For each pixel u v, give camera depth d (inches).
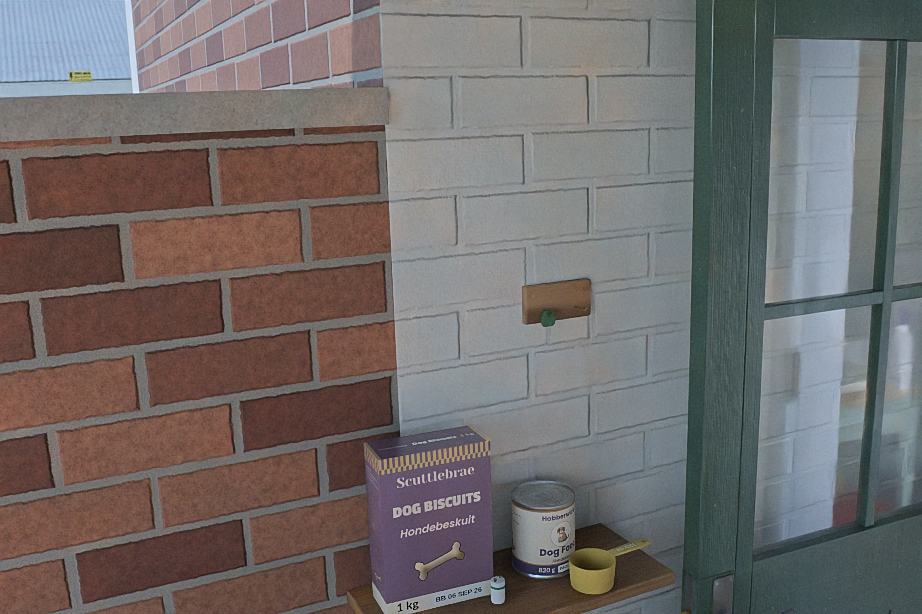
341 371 49.30
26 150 40.38
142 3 130.04
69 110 40.36
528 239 53.11
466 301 52.00
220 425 46.79
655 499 61.34
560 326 55.24
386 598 48.37
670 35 55.04
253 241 45.84
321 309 48.14
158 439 45.46
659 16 54.43
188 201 44.04
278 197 46.01
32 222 41.04
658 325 58.69
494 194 51.56
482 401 53.70
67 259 42.01
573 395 56.62
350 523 51.22
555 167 53.05
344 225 47.87
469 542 49.72
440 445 48.48
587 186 54.29
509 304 53.32
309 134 46.14
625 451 59.36
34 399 42.44
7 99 39.14
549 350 55.19
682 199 57.72
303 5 58.57
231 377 46.60
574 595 50.45
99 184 42.05
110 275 43.01
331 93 45.67
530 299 53.27
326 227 47.45
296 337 47.80
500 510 55.71
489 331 53.04
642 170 55.90
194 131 43.00
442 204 50.21
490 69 50.04
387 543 47.77
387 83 47.51
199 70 94.65
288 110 44.85
